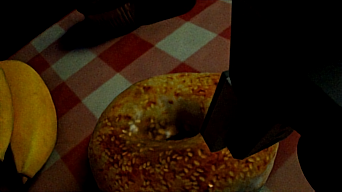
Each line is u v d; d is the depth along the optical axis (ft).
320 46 0.172
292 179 0.514
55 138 0.707
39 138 0.655
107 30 0.936
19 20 7.197
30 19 7.338
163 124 0.585
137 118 0.566
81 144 0.714
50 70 0.952
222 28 0.827
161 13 0.374
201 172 0.472
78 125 0.757
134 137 0.546
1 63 0.847
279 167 0.537
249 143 0.249
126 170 0.505
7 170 0.732
